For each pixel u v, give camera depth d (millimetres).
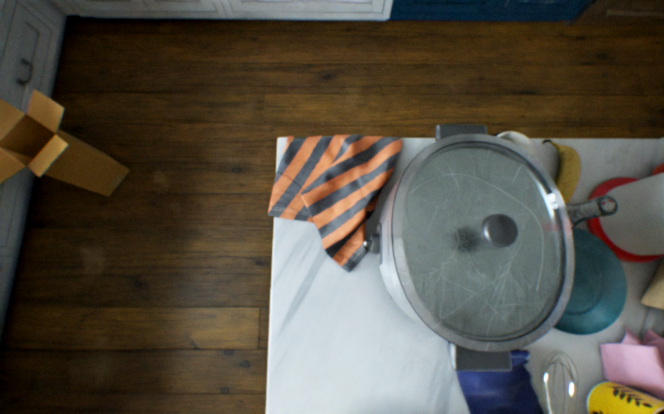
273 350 569
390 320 581
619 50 1761
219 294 1473
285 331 575
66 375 1396
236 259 1507
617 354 563
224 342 1430
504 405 548
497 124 1662
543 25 1791
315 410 549
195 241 1523
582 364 568
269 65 1723
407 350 571
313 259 603
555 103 1691
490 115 1673
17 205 1423
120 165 1518
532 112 1678
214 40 1752
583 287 591
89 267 1493
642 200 526
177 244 1519
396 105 1680
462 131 498
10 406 1369
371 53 1744
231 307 1461
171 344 1426
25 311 1450
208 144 1626
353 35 1767
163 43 1746
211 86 1694
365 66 1727
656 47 1767
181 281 1483
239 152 1618
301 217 617
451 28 1781
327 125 1657
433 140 655
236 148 1622
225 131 1641
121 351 1418
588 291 590
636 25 1796
